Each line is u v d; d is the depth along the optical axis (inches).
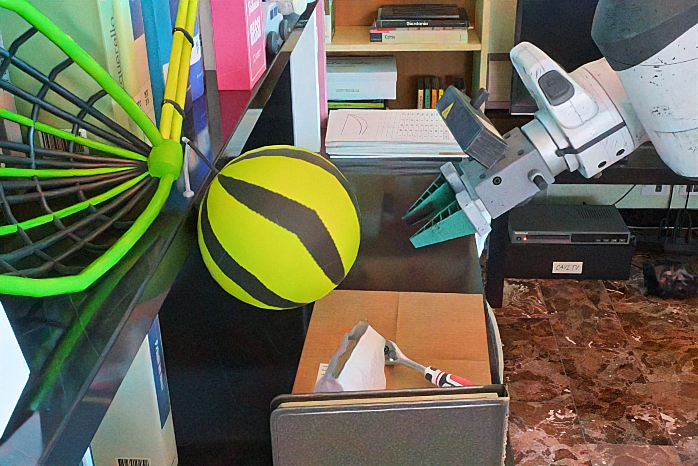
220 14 31.69
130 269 19.42
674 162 25.34
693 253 107.83
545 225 101.86
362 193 60.43
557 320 94.37
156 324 31.48
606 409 79.74
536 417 78.84
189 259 51.48
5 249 20.49
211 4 31.55
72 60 20.32
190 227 22.71
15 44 19.41
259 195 21.32
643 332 91.80
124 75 23.94
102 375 16.11
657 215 115.20
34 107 20.65
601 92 27.21
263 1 41.54
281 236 21.18
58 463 14.07
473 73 106.00
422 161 66.09
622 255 100.93
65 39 19.68
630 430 76.89
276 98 51.97
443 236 28.88
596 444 75.23
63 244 20.68
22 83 23.11
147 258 19.91
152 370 31.09
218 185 22.13
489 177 28.23
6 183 19.81
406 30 96.09
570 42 95.21
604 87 27.21
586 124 27.26
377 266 50.20
